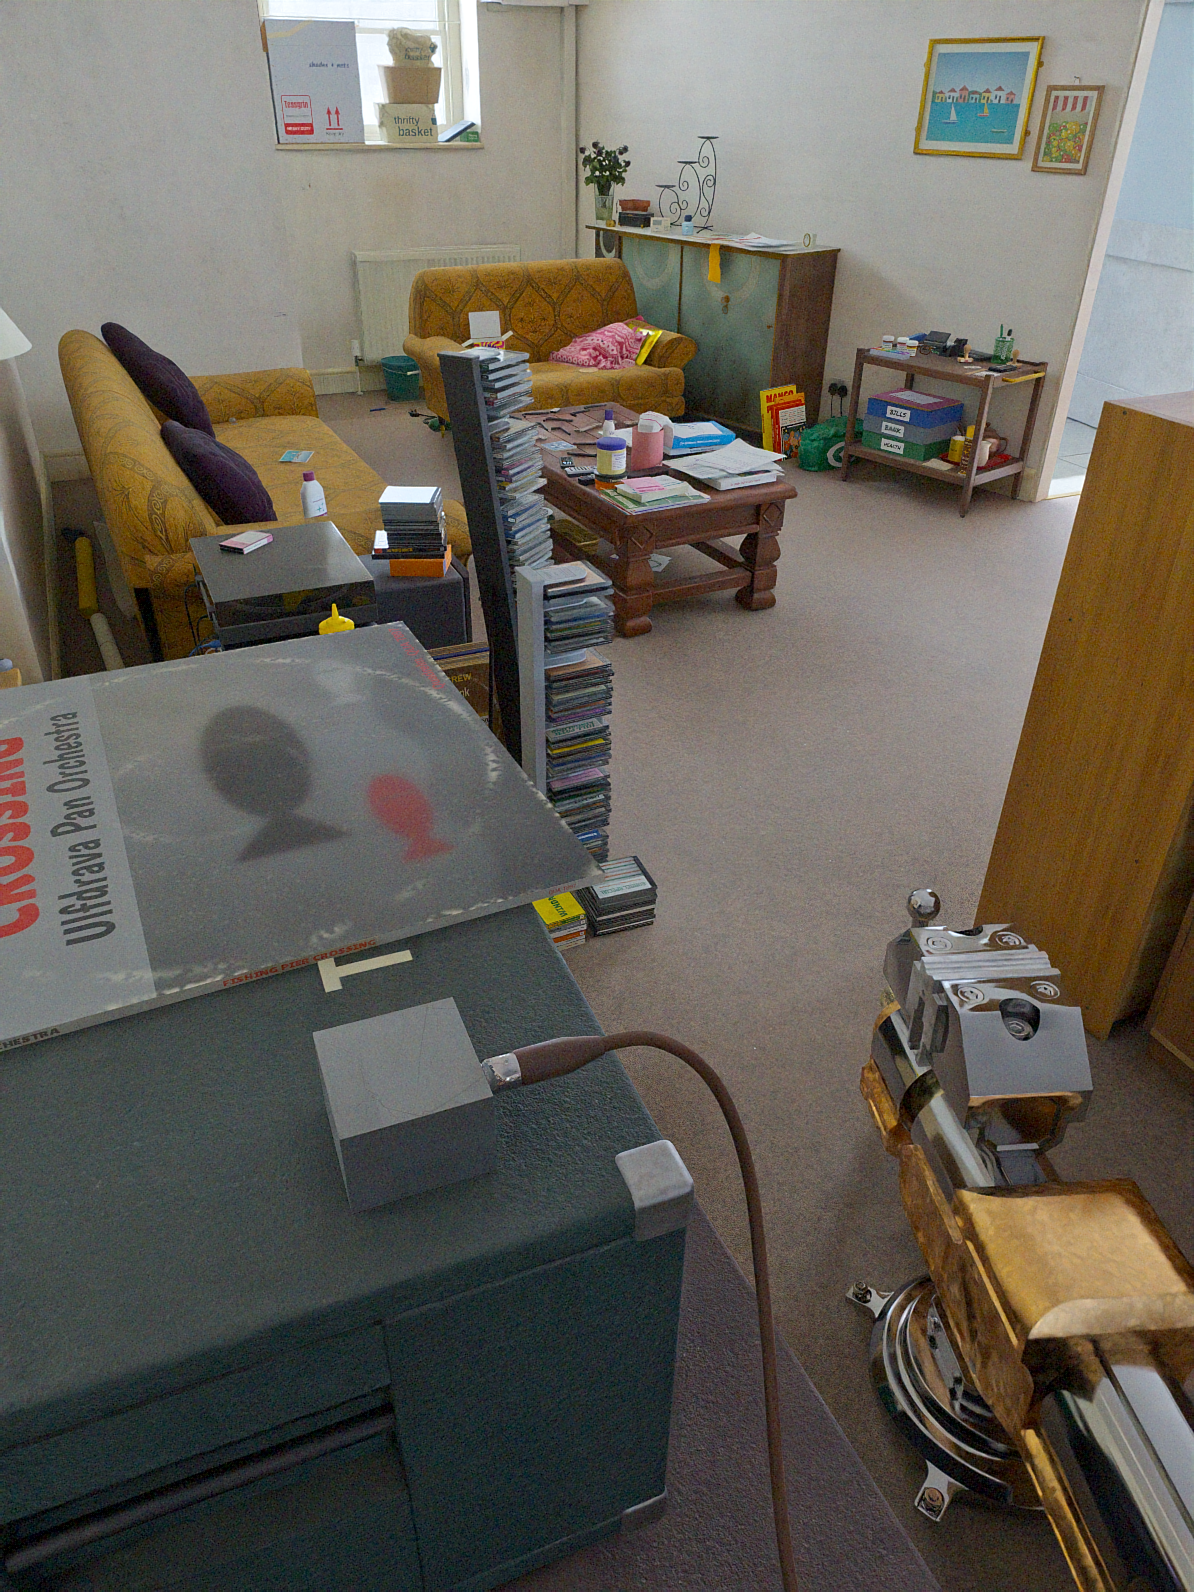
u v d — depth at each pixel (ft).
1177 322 18.243
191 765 1.948
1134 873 6.695
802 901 8.485
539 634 7.434
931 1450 4.886
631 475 12.249
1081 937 7.216
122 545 9.537
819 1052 7.161
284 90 19.275
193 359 17.056
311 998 1.482
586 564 7.644
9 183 15.099
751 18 17.676
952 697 11.351
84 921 1.585
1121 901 6.836
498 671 8.986
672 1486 1.716
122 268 16.100
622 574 12.106
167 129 15.496
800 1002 7.550
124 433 9.713
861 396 18.469
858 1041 7.248
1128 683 6.439
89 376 11.350
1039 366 15.668
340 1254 1.160
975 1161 5.046
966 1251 4.812
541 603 7.323
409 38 19.619
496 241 21.946
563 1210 1.208
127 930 1.570
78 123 15.073
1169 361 18.513
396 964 1.541
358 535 10.189
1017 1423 4.373
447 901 1.632
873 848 9.086
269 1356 1.120
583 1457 1.462
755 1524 1.672
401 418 20.509
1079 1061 4.857
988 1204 4.532
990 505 16.581
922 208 16.536
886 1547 1.648
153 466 9.549
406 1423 1.269
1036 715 7.168
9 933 1.562
